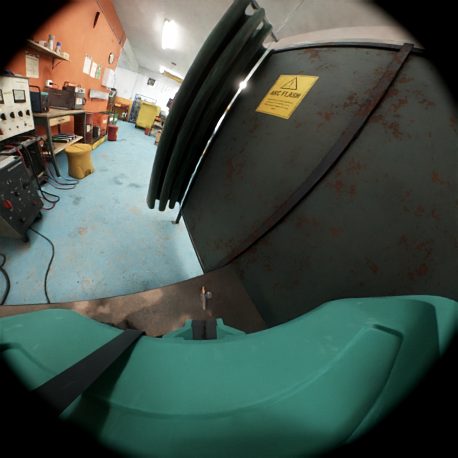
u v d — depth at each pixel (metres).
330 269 0.260
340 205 0.250
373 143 0.138
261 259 0.476
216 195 0.732
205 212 0.831
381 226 0.146
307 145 0.315
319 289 0.275
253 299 0.490
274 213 0.423
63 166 0.677
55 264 0.297
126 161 1.593
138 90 2.876
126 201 1.101
